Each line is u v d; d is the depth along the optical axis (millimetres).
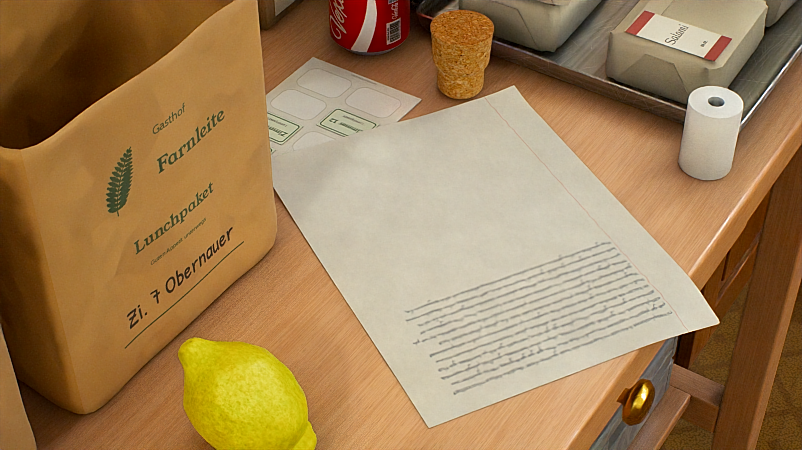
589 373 844
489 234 940
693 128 962
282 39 1121
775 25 1131
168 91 752
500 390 833
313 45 1115
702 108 954
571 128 1030
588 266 916
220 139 820
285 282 906
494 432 809
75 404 805
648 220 951
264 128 856
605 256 923
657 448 1542
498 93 1061
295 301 892
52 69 848
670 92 1042
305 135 1023
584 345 861
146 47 899
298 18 1145
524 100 1055
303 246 932
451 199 968
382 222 950
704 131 957
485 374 843
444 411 821
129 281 796
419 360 852
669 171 992
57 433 809
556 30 1080
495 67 1091
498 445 802
